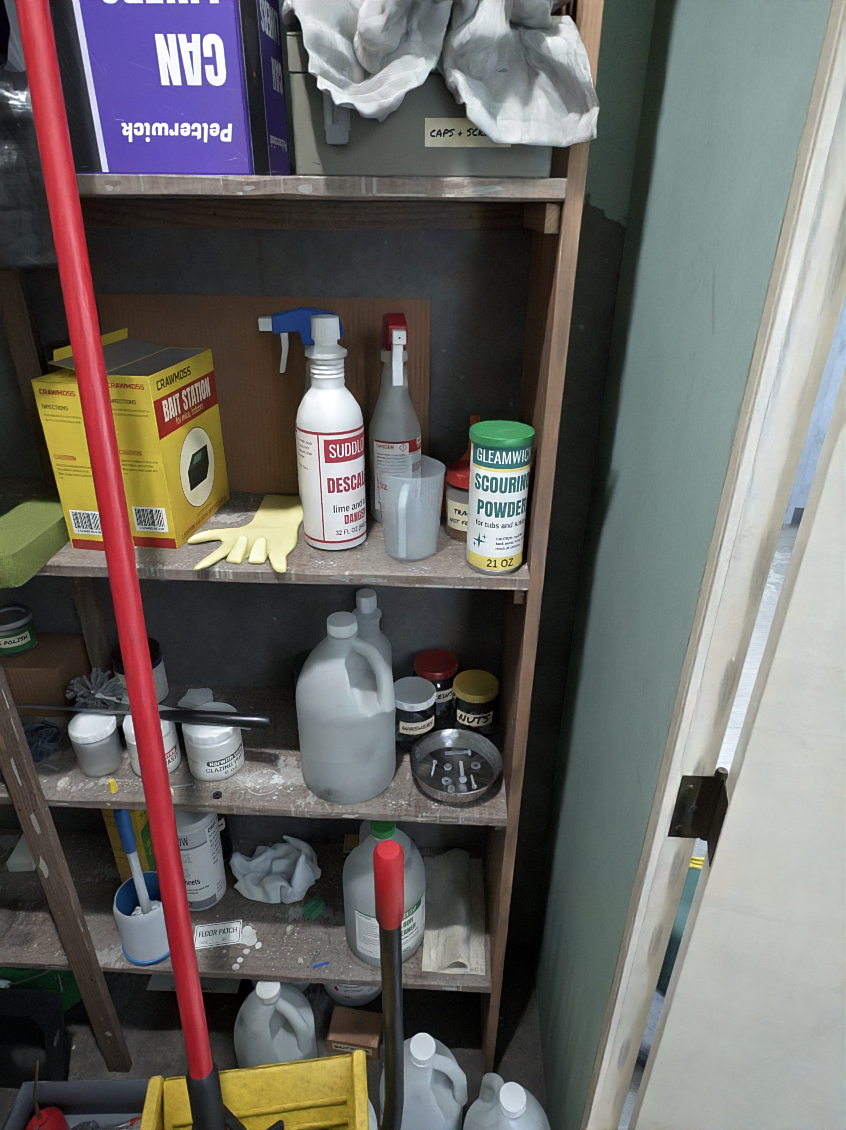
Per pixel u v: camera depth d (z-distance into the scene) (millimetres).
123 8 663
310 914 1390
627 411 931
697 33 699
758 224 544
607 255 988
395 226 966
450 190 691
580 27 631
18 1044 1400
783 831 684
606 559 1027
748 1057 844
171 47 675
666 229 782
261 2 738
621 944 882
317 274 1019
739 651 655
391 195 695
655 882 805
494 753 1161
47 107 558
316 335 842
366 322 1037
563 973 1270
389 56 619
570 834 1243
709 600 625
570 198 693
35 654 1267
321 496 910
